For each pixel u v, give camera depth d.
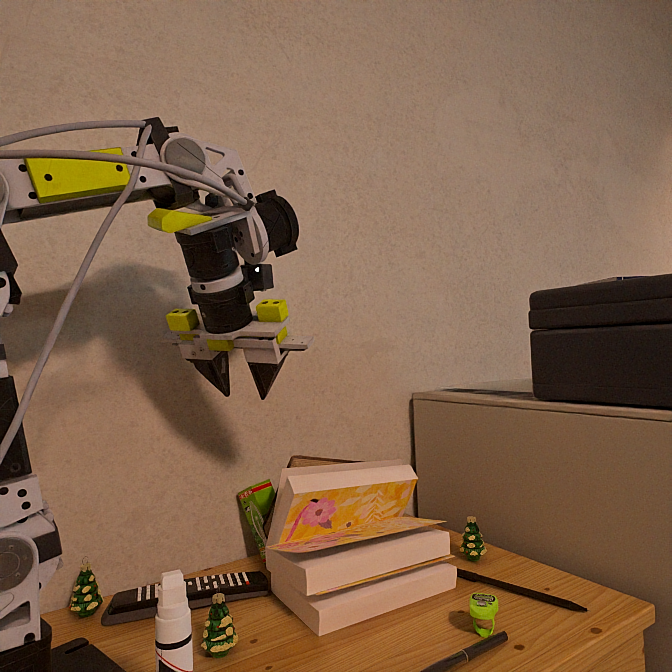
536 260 1.239
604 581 0.682
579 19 1.387
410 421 1.001
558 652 0.520
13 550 0.428
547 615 0.590
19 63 0.667
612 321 0.677
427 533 0.666
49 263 0.676
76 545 0.679
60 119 0.690
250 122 0.843
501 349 1.156
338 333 0.919
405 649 0.536
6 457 0.432
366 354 0.951
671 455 0.612
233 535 0.796
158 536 0.736
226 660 0.529
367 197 0.968
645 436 0.636
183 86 0.784
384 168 0.993
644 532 0.639
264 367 0.611
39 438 0.661
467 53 1.137
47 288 0.673
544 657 0.513
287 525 0.679
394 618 0.597
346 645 0.547
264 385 0.631
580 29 1.388
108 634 0.588
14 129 0.661
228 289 0.574
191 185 0.533
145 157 0.512
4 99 0.656
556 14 1.330
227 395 0.665
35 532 0.446
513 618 0.587
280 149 0.871
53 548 0.451
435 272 1.055
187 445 0.764
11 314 0.650
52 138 0.684
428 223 1.050
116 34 0.734
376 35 0.997
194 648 0.553
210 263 0.557
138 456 0.726
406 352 1.003
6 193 0.439
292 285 0.872
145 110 0.752
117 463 0.710
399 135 1.018
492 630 0.549
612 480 0.670
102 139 0.718
